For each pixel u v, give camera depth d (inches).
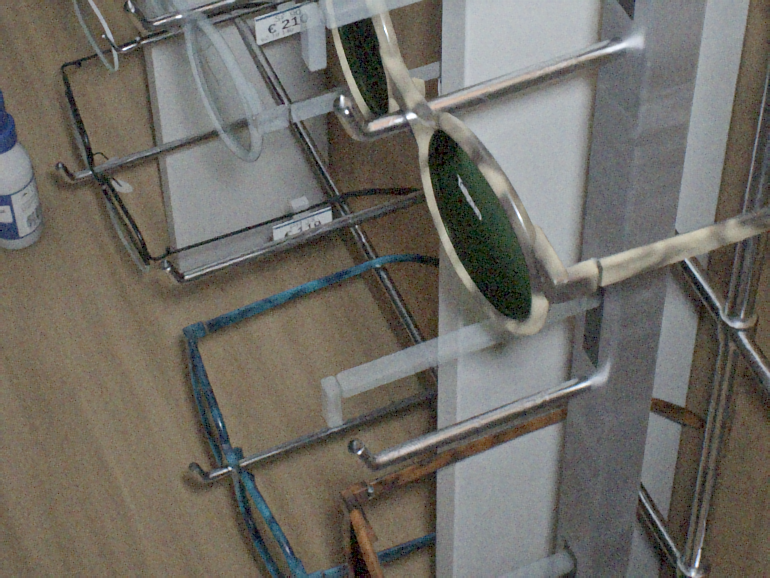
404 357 48.37
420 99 19.24
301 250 50.65
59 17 56.50
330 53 46.34
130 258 50.71
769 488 30.57
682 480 33.83
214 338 48.97
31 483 46.49
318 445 46.84
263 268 50.33
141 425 47.41
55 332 49.29
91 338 49.13
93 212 51.76
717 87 27.22
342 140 47.71
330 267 50.26
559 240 28.20
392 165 44.37
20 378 48.44
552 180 27.21
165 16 28.34
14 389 48.24
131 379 48.28
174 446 46.98
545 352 29.98
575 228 28.16
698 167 28.30
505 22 24.70
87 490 46.30
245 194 48.98
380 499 45.82
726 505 32.36
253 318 49.32
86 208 51.86
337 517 45.56
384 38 19.51
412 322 38.17
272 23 36.26
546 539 33.80
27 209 50.13
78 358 48.75
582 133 26.77
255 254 32.54
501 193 17.86
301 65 46.68
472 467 31.37
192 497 46.06
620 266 17.74
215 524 45.57
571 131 26.65
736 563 32.73
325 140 48.77
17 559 45.21
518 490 32.38
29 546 45.41
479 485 31.81
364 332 48.90
